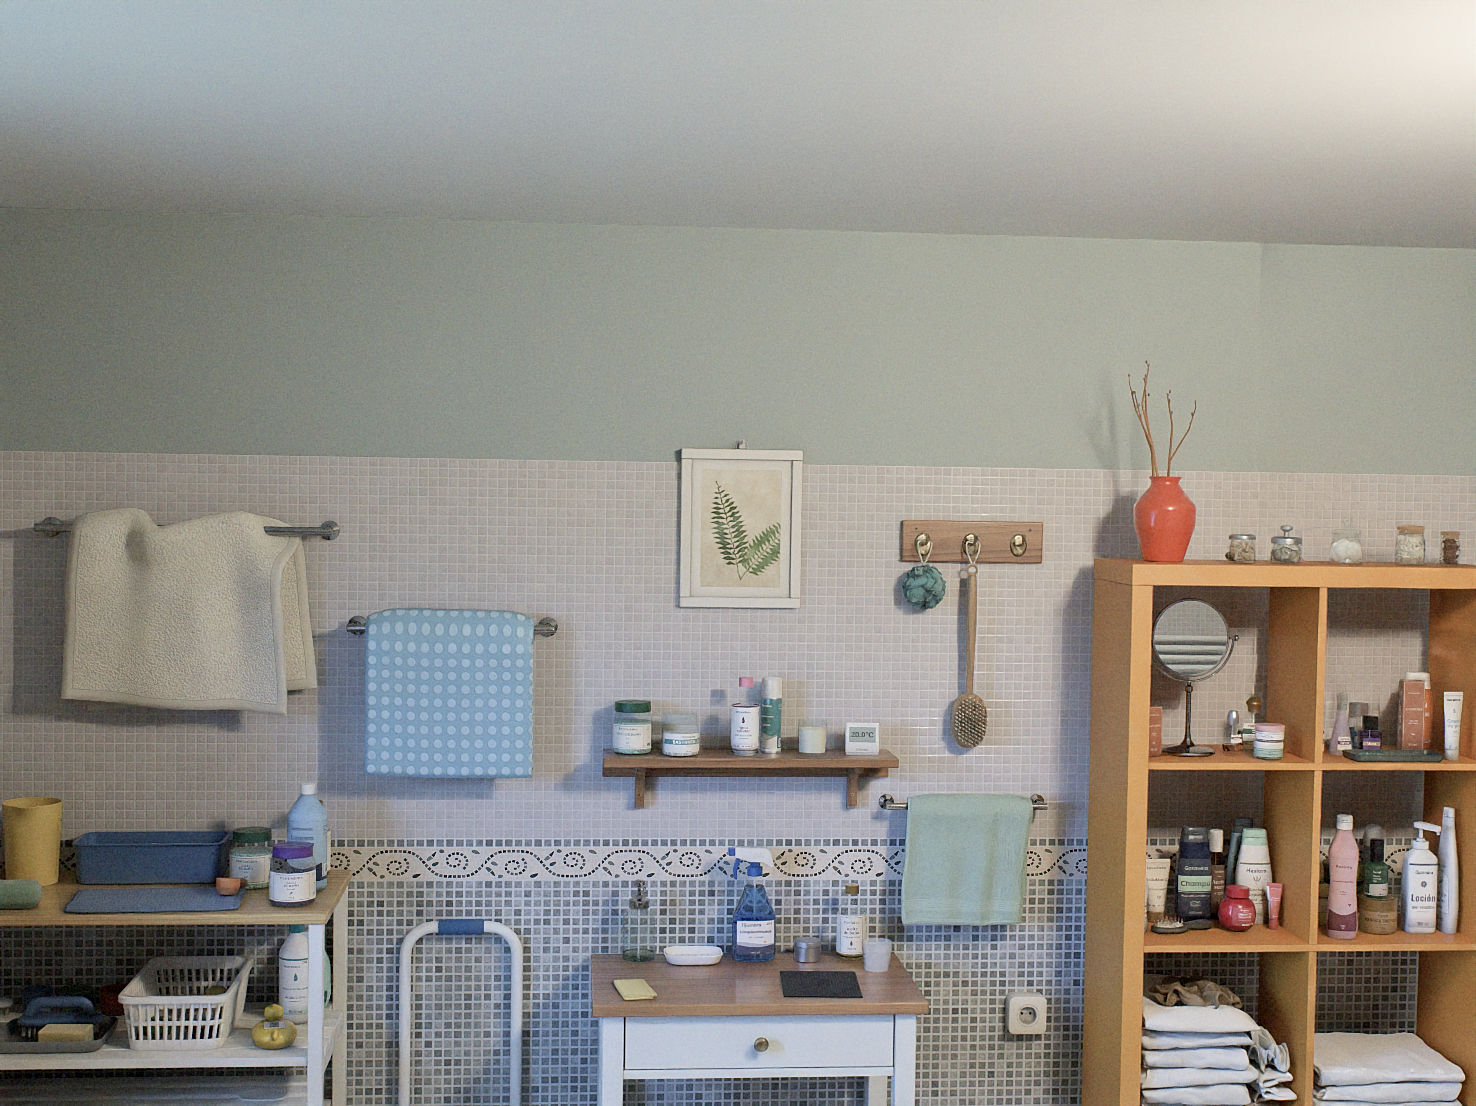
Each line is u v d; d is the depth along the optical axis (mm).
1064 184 3346
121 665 3791
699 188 3459
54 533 3867
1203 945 3772
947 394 4039
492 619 3866
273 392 3911
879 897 4065
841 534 4023
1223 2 2082
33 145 3117
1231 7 2103
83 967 3918
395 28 2264
